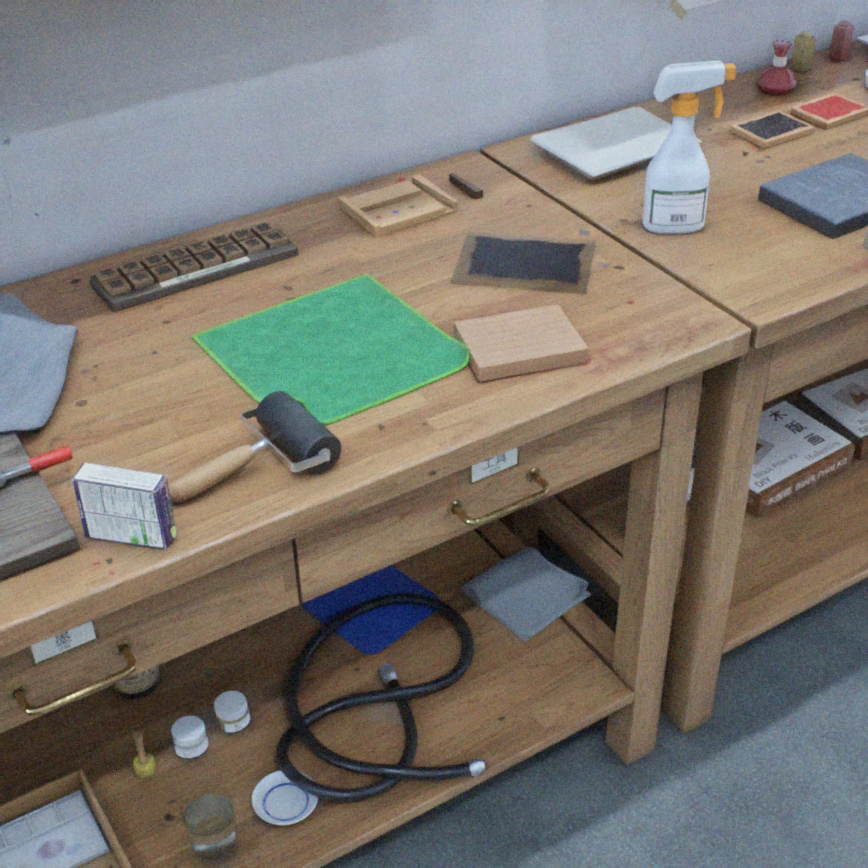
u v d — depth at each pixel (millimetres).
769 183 1775
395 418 1402
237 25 1641
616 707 1900
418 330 1536
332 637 2009
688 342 1510
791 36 2188
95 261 1690
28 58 1520
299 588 1418
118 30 1561
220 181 1743
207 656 1981
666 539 1744
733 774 1993
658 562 1762
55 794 1757
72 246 1675
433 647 1988
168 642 1346
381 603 2047
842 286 1604
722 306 1581
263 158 1760
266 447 1365
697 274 1634
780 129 1948
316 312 1572
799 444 2293
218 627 1375
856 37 2277
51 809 1748
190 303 1601
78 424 1404
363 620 2035
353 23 1728
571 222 1750
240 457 1308
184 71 1634
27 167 1588
